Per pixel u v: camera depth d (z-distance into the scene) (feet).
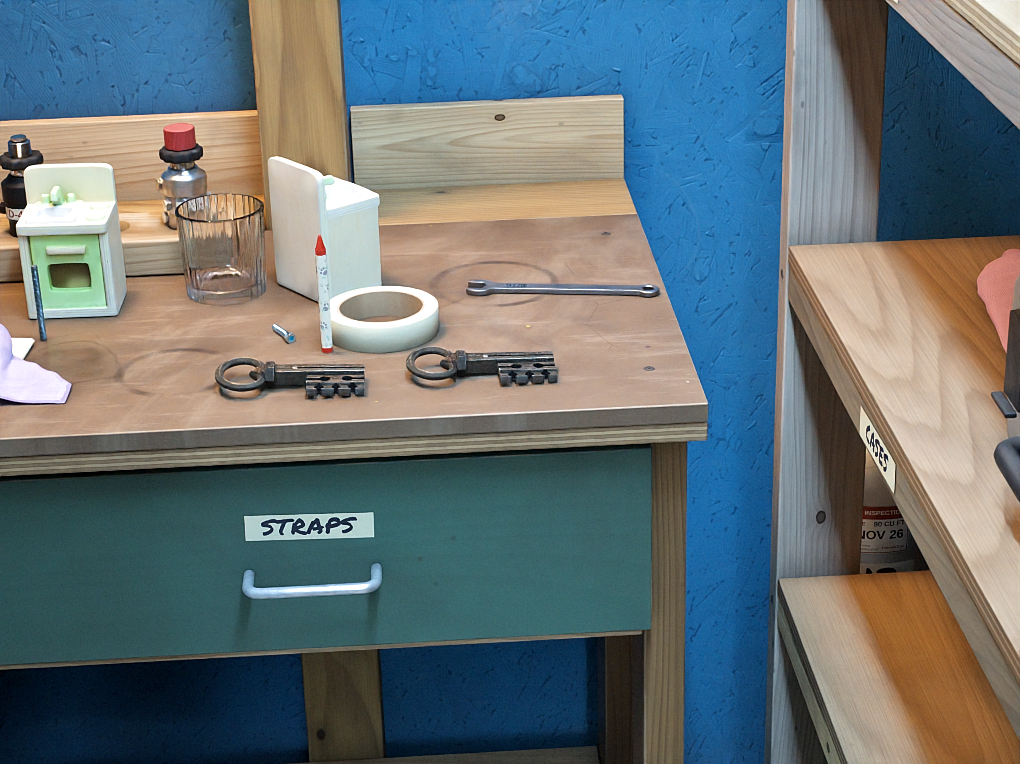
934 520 4.690
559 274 6.339
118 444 5.350
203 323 6.037
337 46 6.573
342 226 6.078
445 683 8.135
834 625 6.533
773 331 7.592
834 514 6.746
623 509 5.628
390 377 5.624
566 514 5.623
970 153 7.351
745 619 8.100
